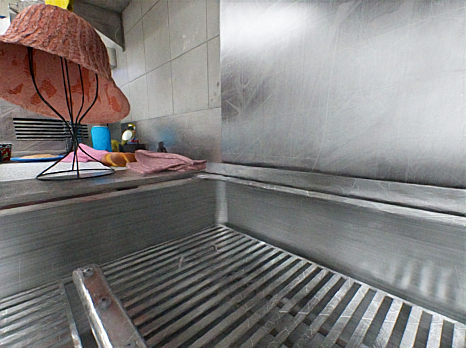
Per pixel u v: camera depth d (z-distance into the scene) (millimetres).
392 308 237
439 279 235
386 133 262
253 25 377
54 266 291
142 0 831
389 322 219
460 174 223
